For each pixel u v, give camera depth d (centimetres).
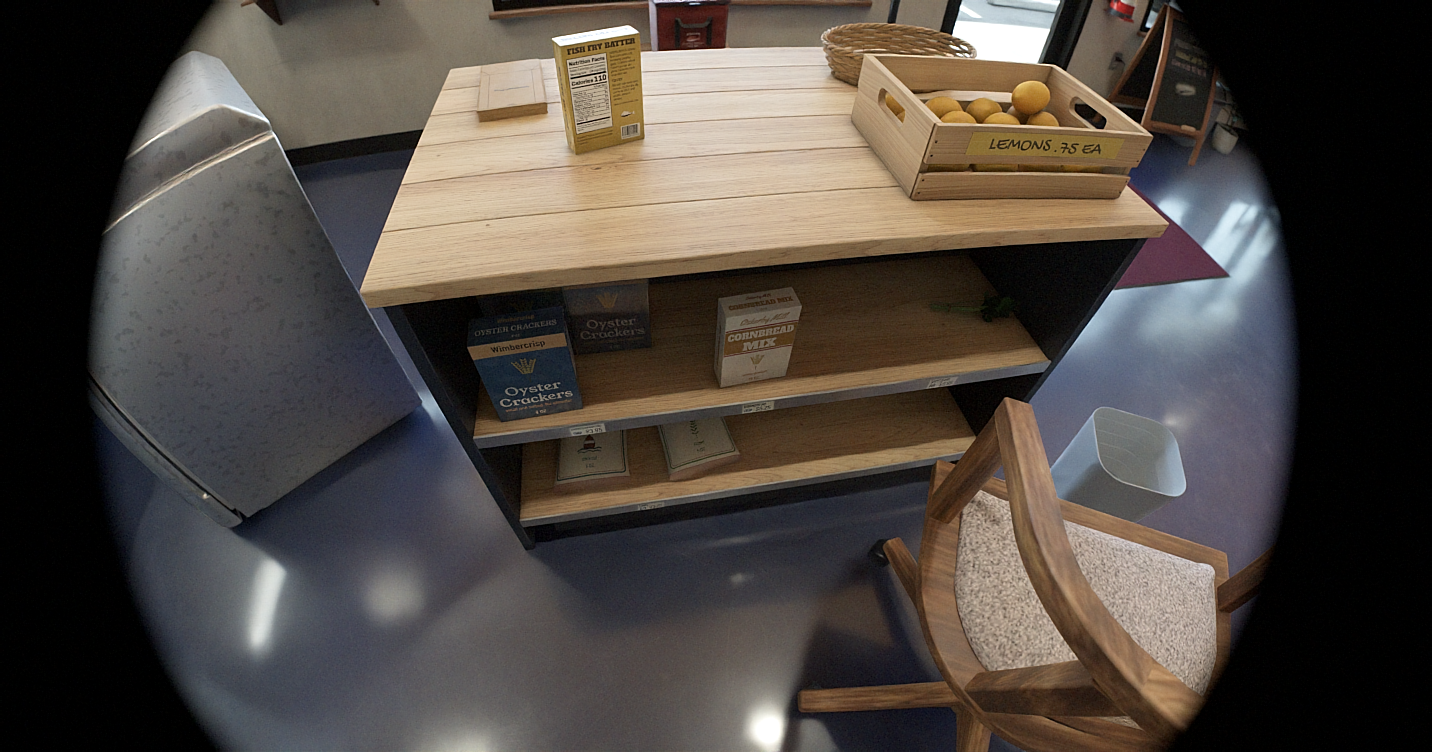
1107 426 130.7
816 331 109.9
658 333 108.8
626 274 68.2
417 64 233.0
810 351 106.2
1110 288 89.6
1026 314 111.0
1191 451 149.3
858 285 119.6
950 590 74.0
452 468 143.9
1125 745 58.7
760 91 102.3
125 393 89.0
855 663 113.6
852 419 137.1
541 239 69.6
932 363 104.6
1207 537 130.3
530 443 130.9
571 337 100.5
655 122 92.4
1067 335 100.0
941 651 68.6
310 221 103.0
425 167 82.3
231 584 119.3
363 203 230.3
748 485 124.4
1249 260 221.1
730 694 109.5
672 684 110.7
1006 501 81.3
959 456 131.5
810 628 118.6
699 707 107.8
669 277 118.2
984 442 67.1
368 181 243.0
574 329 99.0
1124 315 189.5
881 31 114.9
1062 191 78.6
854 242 70.6
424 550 128.5
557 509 119.7
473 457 95.4
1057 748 59.7
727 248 68.8
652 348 106.1
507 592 122.7
